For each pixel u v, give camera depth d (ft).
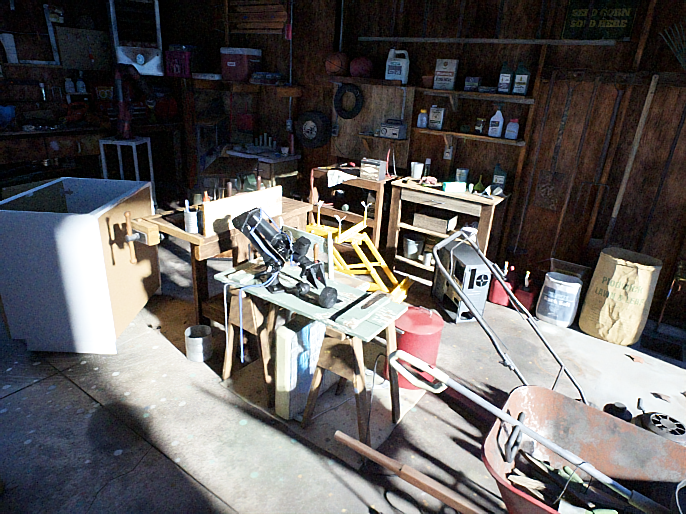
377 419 7.724
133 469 6.507
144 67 17.468
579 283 10.921
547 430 5.611
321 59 14.547
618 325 10.238
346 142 14.864
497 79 11.997
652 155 10.532
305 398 7.994
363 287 9.126
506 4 11.390
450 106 12.910
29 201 9.703
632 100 10.460
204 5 16.779
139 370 8.576
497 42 11.219
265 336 7.562
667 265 10.965
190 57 16.690
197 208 7.387
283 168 15.635
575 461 4.705
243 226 6.950
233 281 7.303
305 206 9.443
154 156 20.961
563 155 11.598
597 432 5.349
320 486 6.417
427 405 8.130
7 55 15.287
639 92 10.345
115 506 5.950
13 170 15.830
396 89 13.351
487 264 7.564
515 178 12.157
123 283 9.209
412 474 5.118
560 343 10.343
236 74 15.521
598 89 10.777
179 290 11.664
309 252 14.603
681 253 10.497
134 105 17.774
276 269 7.000
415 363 5.468
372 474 6.661
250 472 6.570
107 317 8.681
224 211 7.625
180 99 19.056
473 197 11.547
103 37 17.527
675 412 8.345
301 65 15.051
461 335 10.417
